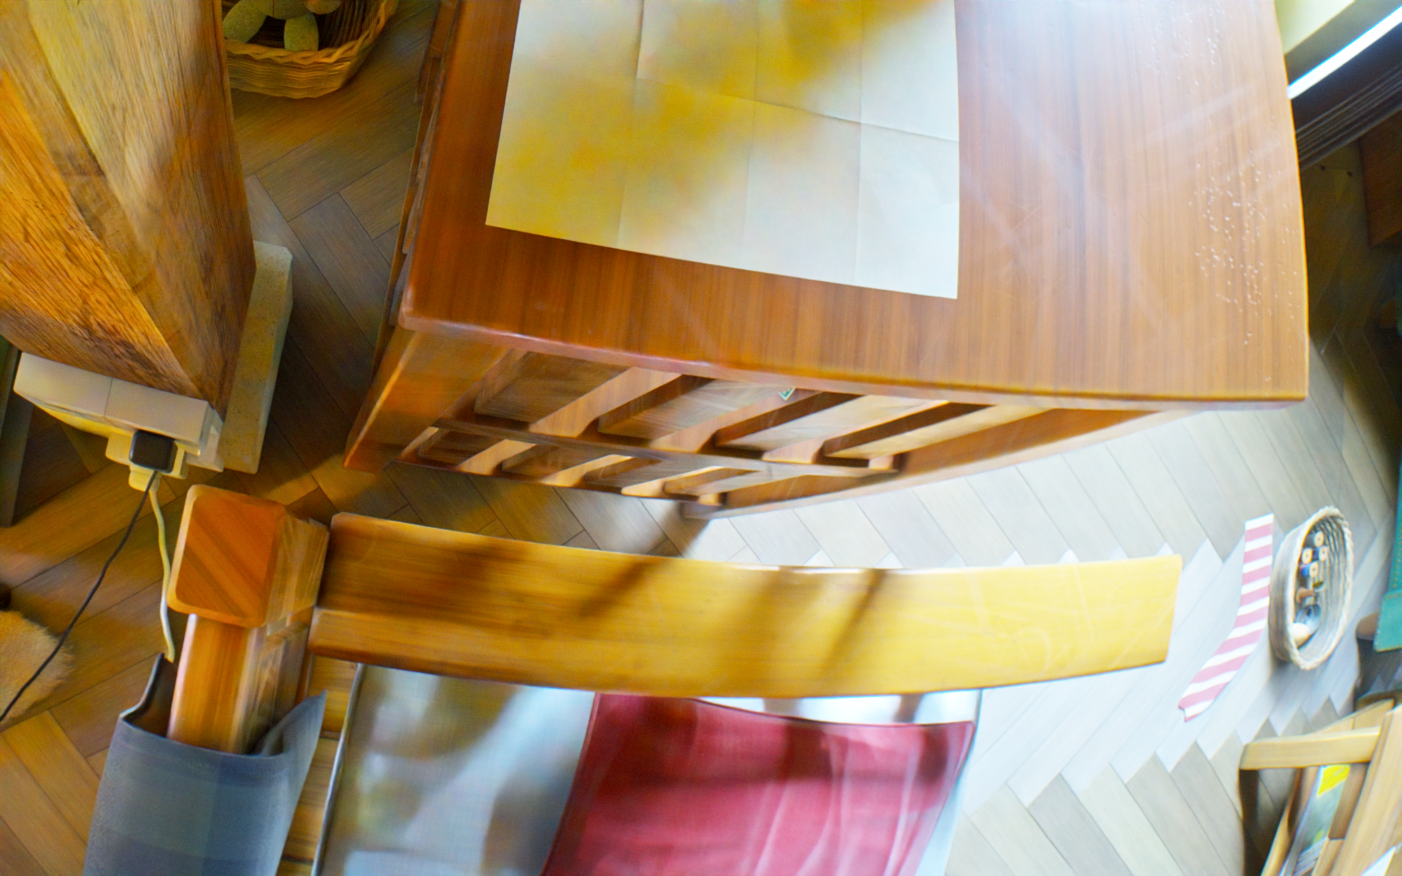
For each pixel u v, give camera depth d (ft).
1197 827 3.447
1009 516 4.383
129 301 1.849
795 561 4.255
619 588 2.351
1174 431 4.610
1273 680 3.873
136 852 1.216
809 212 1.496
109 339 2.326
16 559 3.939
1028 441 2.098
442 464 3.859
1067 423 1.971
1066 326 1.449
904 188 1.527
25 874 3.245
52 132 1.122
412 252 1.457
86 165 1.245
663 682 2.245
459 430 2.838
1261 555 4.250
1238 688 3.875
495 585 2.333
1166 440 4.585
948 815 2.590
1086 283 1.483
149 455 2.921
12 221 1.502
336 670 3.087
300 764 1.736
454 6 4.191
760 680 2.255
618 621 2.312
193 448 3.545
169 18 1.500
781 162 1.526
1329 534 4.302
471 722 2.720
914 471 2.575
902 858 2.246
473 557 2.361
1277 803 3.426
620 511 4.316
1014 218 1.522
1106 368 1.421
